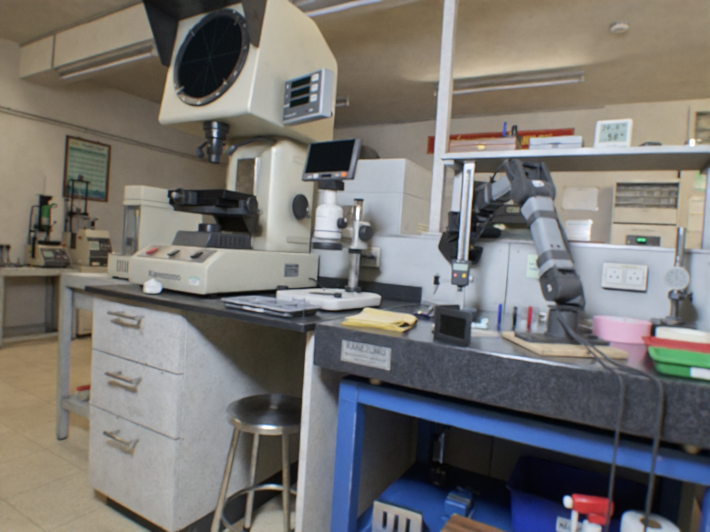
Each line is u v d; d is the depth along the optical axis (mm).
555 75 3557
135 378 1369
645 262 1350
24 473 1747
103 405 1482
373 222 1957
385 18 2935
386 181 1928
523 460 1359
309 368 1099
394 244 1759
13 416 2275
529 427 883
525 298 1521
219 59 1517
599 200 4220
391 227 1915
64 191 4313
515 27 2916
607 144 1384
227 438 1493
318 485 1164
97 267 4143
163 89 4641
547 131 4444
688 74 3358
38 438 2061
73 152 4371
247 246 1660
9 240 3948
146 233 1916
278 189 1714
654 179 3724
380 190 1941
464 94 4227
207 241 1496
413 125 5145
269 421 1228
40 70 3706
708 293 1271
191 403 1349
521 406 840
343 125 5597
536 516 1155
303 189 1821
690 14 2556
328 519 1222
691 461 750
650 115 4012
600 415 775
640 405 745
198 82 1550
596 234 4232
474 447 1602
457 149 1547
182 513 1345
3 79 3792
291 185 1752
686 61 3150
